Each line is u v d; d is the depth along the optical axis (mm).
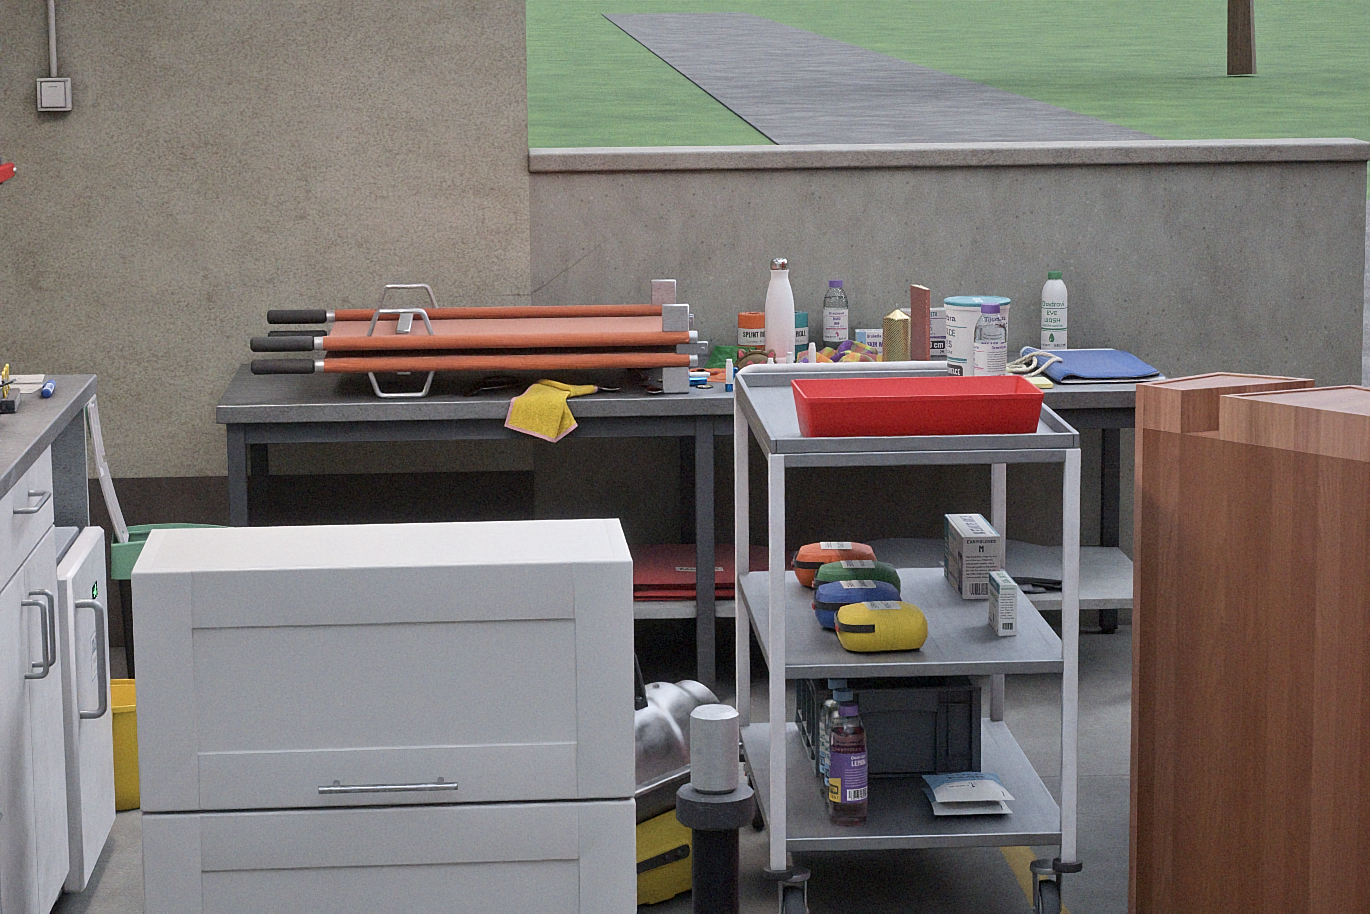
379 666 4832
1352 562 5019
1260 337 7749
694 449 7610
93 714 5546
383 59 7512
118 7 7455
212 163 7528
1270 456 5125
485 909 4909
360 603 4807
